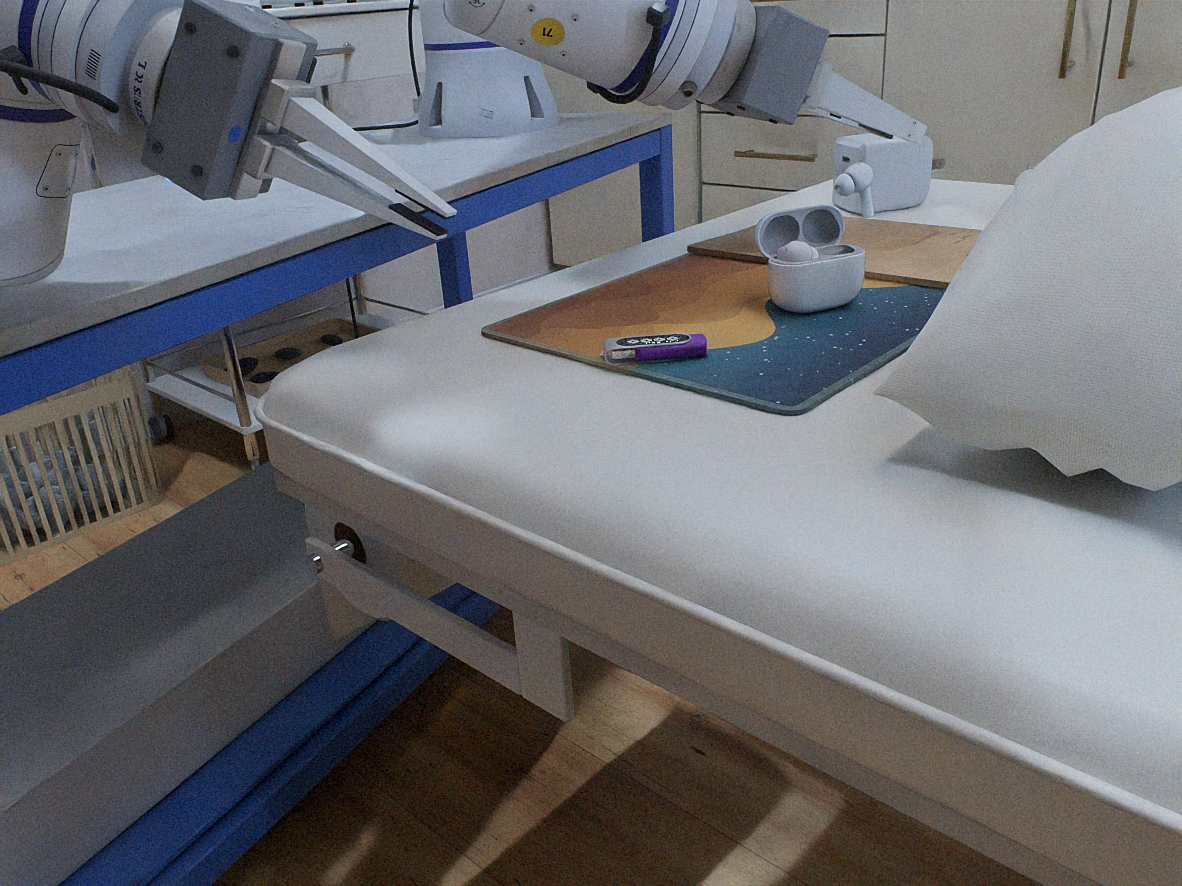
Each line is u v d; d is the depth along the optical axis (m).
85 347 0.694
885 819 1.035
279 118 0.531
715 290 0.635
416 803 1.097
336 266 0.898
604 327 0.581
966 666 0.305
